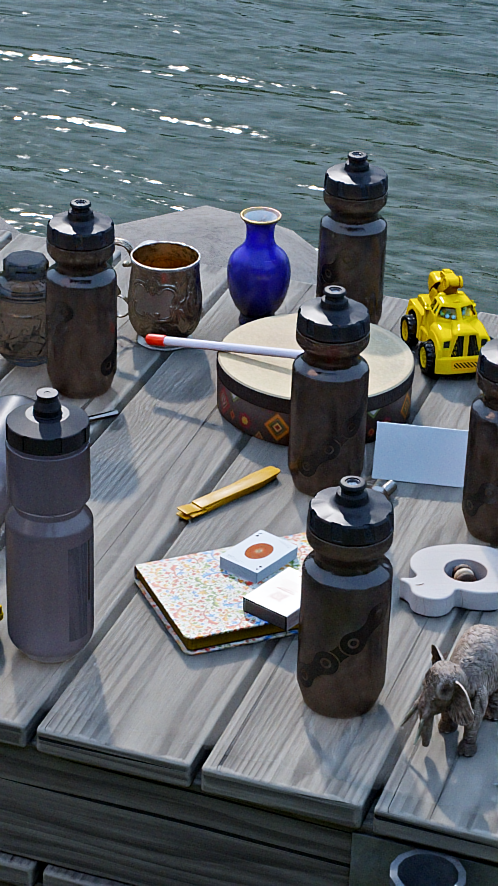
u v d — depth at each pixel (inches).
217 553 78.86
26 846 73.75
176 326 93.66
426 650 75.20
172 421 89.15
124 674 73.43
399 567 79.84
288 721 71.37
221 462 86.41
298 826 69.42
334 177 92.82
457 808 67.68
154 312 93.30
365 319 80.87
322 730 70.99
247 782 68.73
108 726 70.85
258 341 90.68
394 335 91.58
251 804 69.65
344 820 68.13
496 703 71.65
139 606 77.08
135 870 72.59
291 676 73.60
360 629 69.52
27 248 103.75
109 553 80.13
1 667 73.59
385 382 87.79
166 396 91.04
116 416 90.58
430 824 67.10
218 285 100.75
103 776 71.19
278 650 74.92
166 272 92.45
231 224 149.17
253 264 94.79
